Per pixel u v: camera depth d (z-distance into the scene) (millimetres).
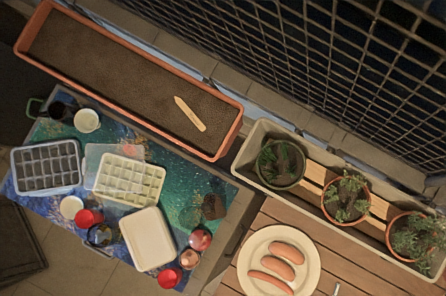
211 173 1380
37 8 954
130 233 1305
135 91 975
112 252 1374
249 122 1848
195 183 1380
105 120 1384
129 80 976
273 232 1191
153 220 1306
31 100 1691
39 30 979
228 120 974
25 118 1767
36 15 956
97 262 1932
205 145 972
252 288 1188
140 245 1303
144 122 948
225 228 1377
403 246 882
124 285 1929
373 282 1205
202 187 1379
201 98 975
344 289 1205
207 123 974
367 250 1207
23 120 1762
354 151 898
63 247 1933
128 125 1385
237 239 1650
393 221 943
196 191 1379
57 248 1933
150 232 1304
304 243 1191
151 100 975
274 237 1196
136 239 1304
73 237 1934
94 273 1930
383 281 1206
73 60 977
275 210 1210
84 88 953
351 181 901
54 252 1933
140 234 1304
